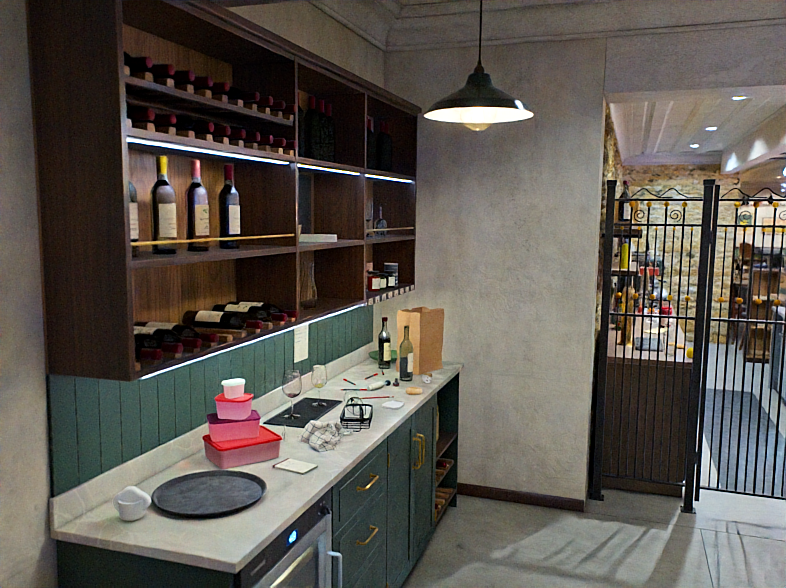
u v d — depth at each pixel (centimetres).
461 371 453.3
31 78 188.3
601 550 388.2
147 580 195.0
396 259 435.4
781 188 1698.0
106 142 183.1
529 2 400.6
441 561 373.4
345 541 257.3
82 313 191.9
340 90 333.8
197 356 218.4
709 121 664.1
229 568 184.7
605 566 370.8
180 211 251.5
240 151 236.2
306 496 226.9
